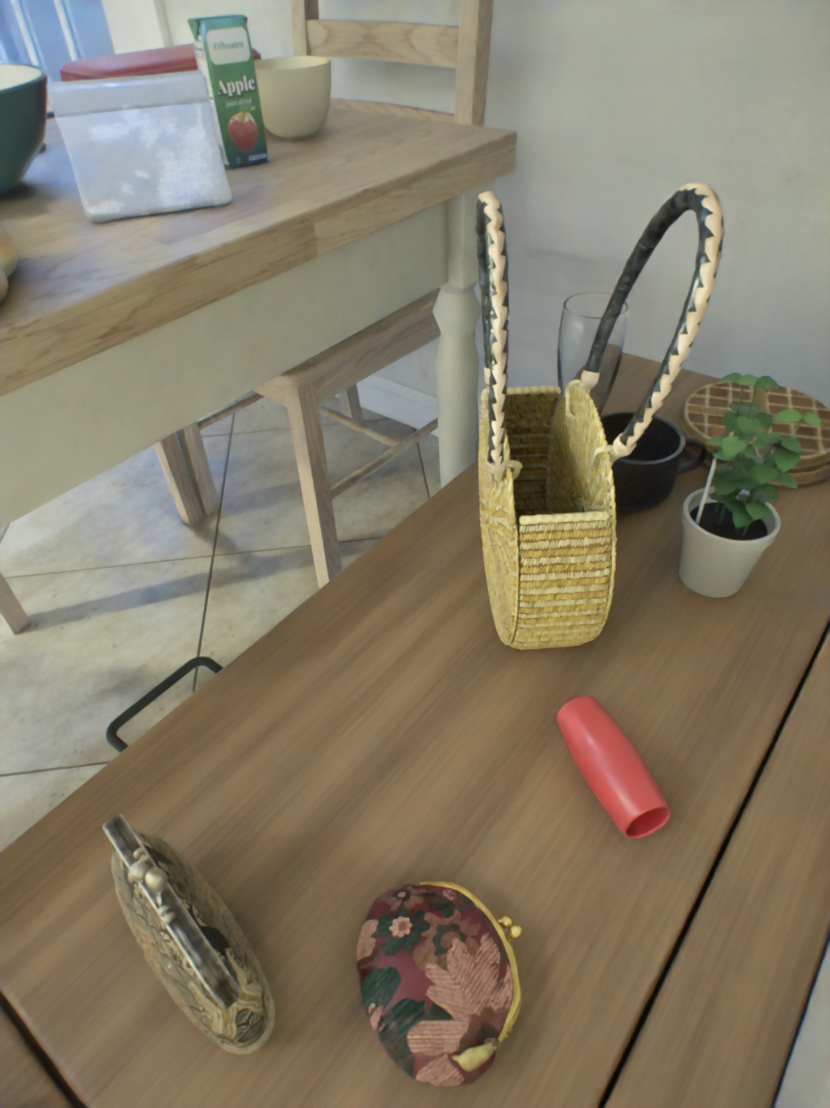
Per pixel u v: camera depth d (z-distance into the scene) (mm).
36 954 446
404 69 1249
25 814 1014
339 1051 401
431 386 1645
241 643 1240
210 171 589
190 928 350
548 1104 379
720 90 974
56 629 1282
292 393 1046
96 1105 387
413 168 675
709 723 552
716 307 1140
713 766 524
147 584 1361
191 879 404
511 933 420
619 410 900
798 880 461
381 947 406
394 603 662
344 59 1313
